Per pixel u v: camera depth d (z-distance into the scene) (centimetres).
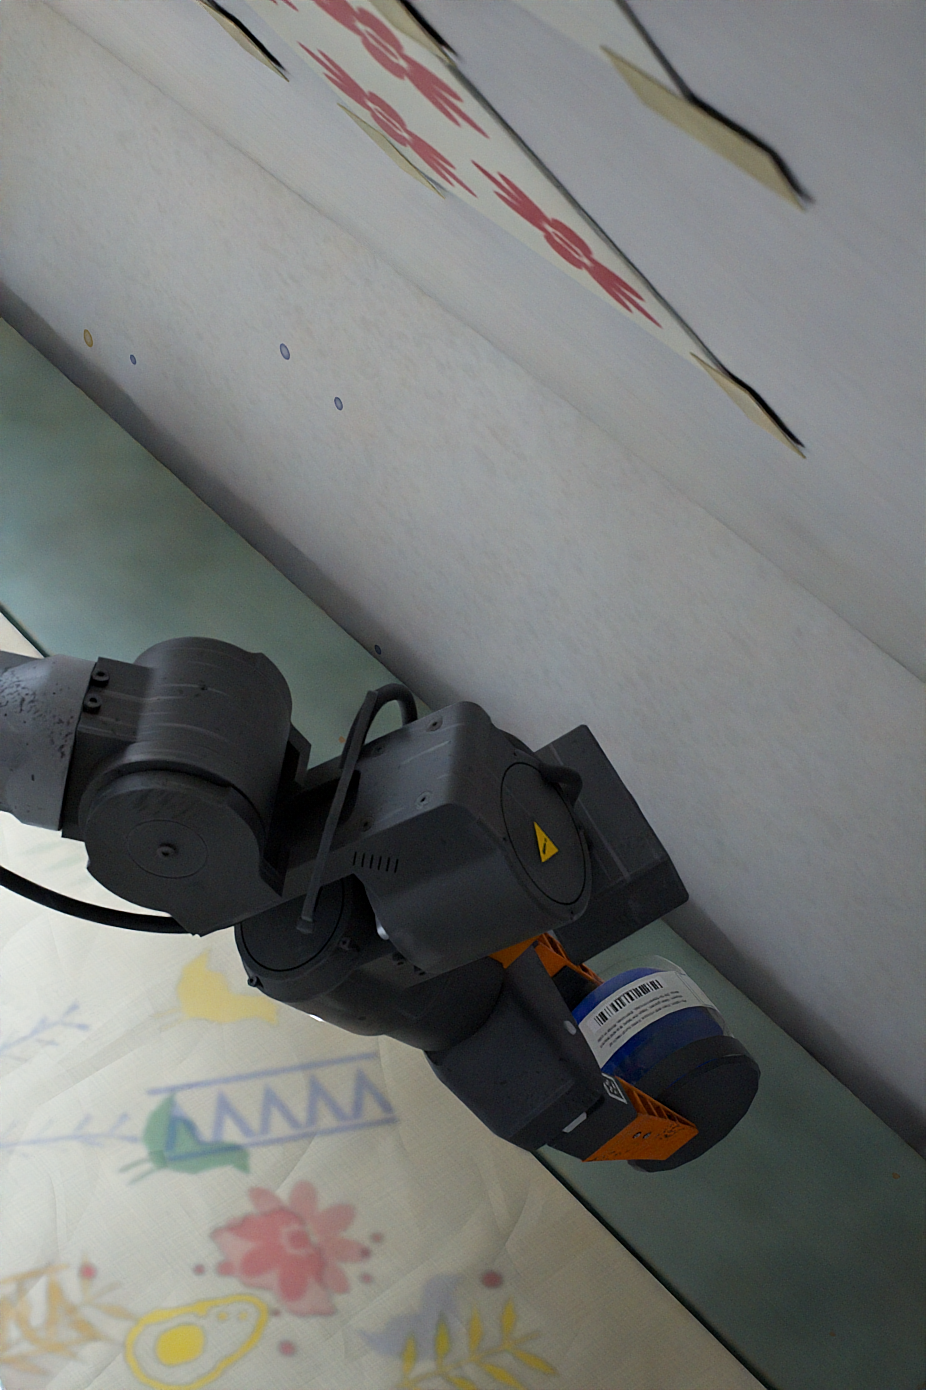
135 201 151.6
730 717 126.3
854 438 64.8
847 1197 121.9
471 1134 122.3
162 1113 121.5
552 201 66.1
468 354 131.5
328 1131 121.7
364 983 87.0
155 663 84.3
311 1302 114.8
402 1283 116.0
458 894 83.4
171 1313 113.7
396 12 57.0
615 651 131.7
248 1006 126.7
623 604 129.6
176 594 148.2
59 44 151.4
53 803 82.3
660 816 134.3
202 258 148.2
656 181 53.4
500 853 82.4
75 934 129.0
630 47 42.8
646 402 96.9
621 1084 97.2
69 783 83.2
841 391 59.7
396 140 79.7
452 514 138.4
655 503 124.4
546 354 111.0
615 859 89.0
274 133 113.7
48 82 154.1
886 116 35.2
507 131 61.6
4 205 164.7
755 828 128.3
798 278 51.2
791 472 81.7
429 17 56.1
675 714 129.8
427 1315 114.8
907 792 118.1
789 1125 124.7
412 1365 112.9
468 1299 115.6
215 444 155.4
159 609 147.2
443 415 135.4
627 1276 117.2
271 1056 124.6
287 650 145.7
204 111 133.7
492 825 82.3
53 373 162.1
